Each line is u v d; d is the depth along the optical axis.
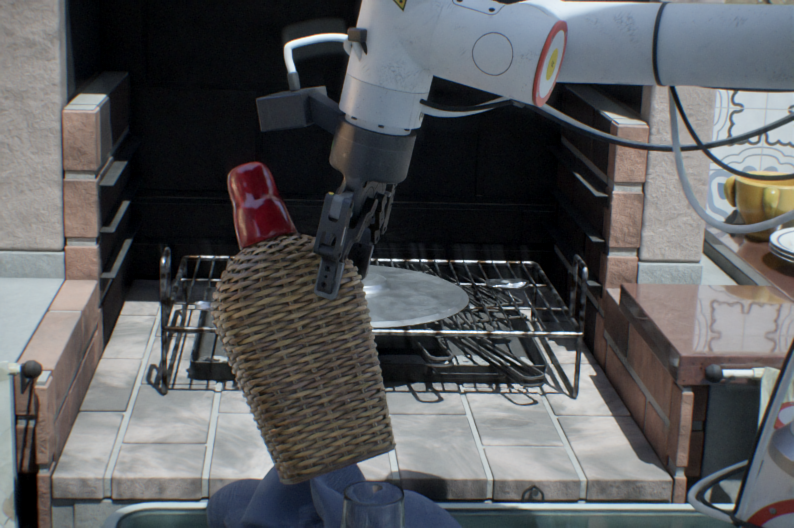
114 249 2.292
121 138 2.403
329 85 2.522
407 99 1.301
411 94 1.301
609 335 2.160
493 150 2.573
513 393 2.058
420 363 2.117
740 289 2.042
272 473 1.549
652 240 2.171
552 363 2.205
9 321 1.896
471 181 2.584
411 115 1.311
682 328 1.843
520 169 2.586
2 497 1.676
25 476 1.822
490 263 2.381
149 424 1.884
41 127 2.057
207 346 2.201
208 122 2.520
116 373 2.073
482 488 1.756
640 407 1.951
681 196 2.157
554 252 2.608
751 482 1.181
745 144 2.428
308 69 2.510
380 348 2.225
